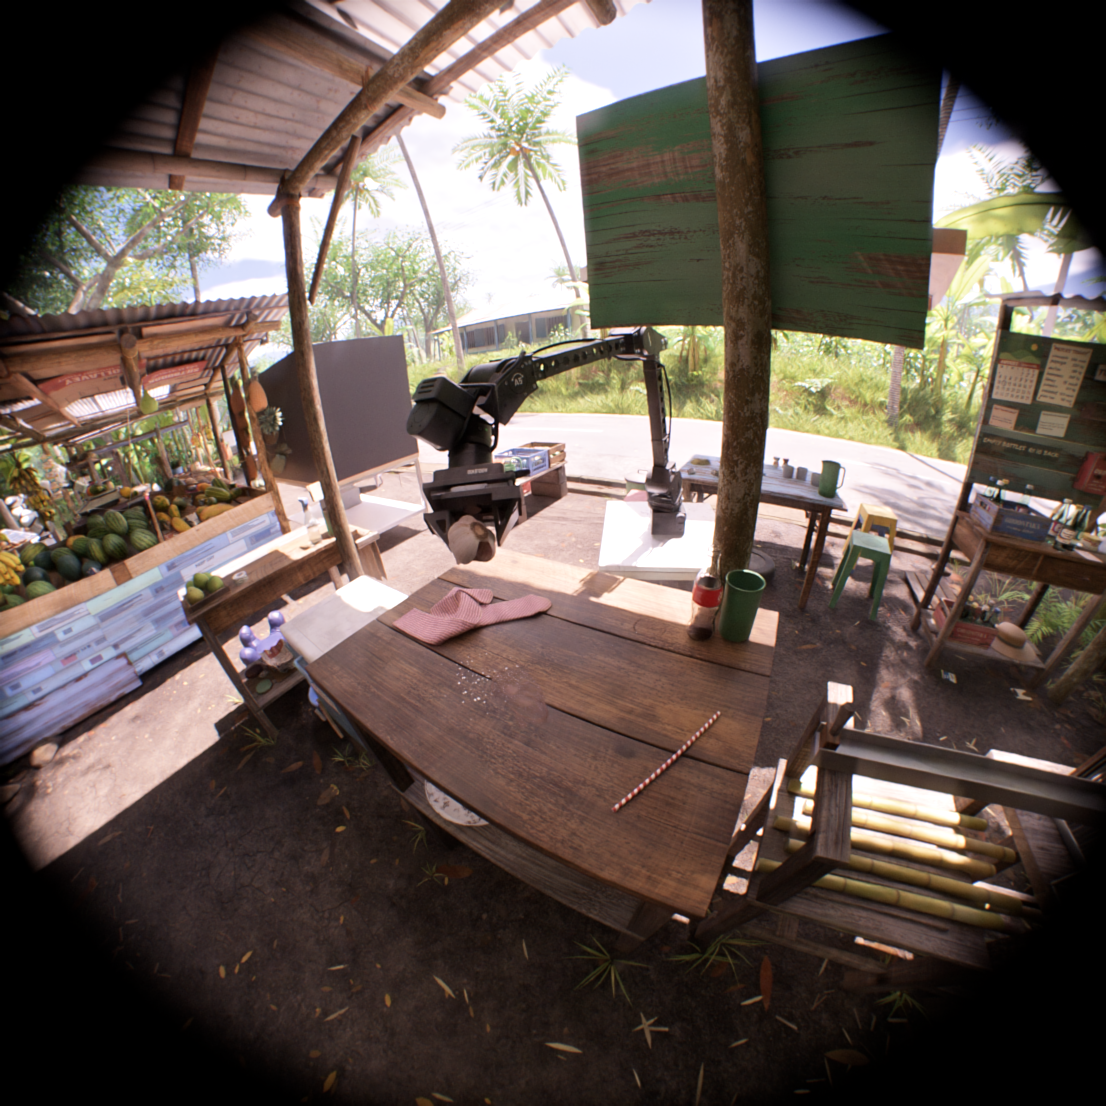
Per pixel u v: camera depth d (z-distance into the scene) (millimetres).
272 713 1494
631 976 620
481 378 449
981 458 1148
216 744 1260
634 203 507
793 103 294
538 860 640
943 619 1390
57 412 1422
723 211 399
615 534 1059
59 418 1645
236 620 1199
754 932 568
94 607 1295
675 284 555
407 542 3271
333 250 21714
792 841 509
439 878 903
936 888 343
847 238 367
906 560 2373
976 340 7396
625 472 4522
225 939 584
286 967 565
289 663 1557
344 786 1192
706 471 2178
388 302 22461
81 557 1420
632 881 292
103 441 6146
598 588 802
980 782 288
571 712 515
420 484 3314
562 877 602
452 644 663
